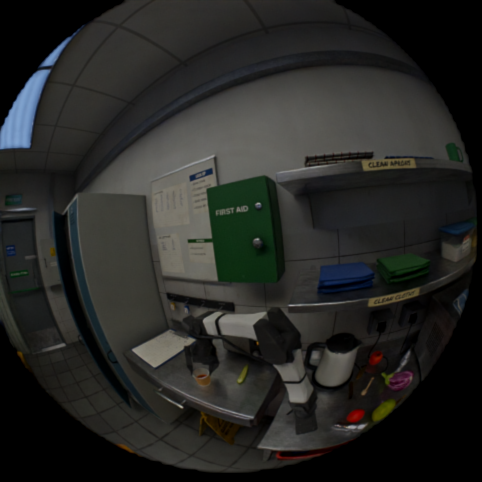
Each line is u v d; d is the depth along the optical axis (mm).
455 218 228
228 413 312
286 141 613
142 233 951
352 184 427
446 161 130
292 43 504
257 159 674
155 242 975
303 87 542
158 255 971
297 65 508
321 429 165
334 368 363
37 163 1120
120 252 802
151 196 972
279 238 596
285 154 620
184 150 841
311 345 478
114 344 622
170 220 881
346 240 536
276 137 629
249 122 674
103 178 1337
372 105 409
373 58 281
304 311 352
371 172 278
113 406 624
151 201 973
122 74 702
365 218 497
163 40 525
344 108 478
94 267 650
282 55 549
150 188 975
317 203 581
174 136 873
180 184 838
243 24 475
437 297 231
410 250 396
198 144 799
